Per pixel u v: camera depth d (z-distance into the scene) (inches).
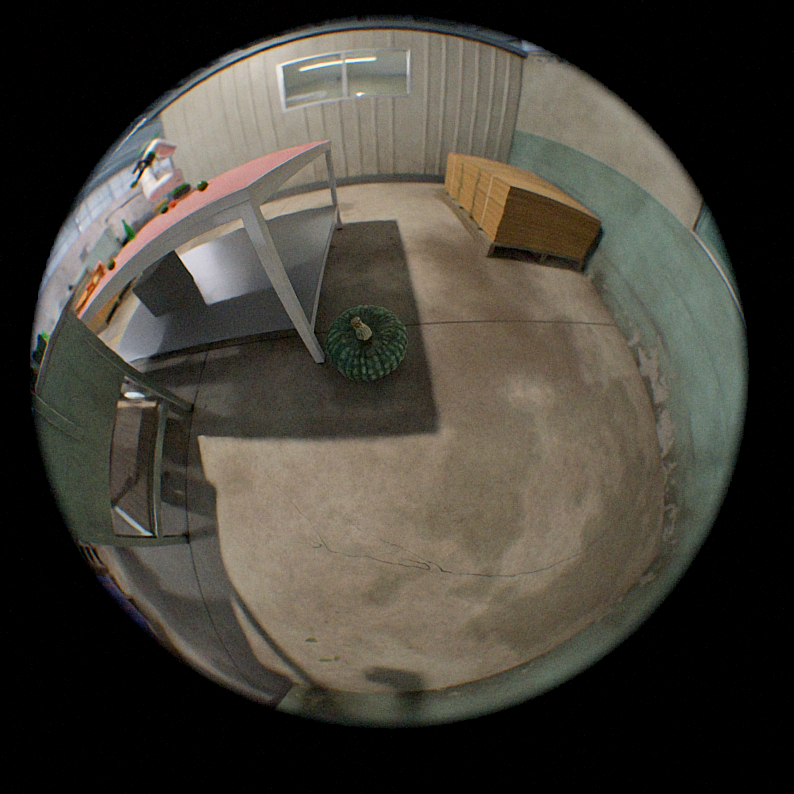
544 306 42.70
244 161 54.94
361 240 53.78
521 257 51.83
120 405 22.74
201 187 17.36
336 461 29.12
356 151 65.26
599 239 39.26
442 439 30.38
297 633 14.53
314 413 32.36
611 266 38.34
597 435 28.58
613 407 30.73
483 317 40.56
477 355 36.62
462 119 48.44
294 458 29.15
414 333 38.77
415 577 21.13
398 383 34.47
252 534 23.13
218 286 34.83
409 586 20.43
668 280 18.41
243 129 38.59
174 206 20.44
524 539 22.38
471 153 65.30
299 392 33.94
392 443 30.29
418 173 77.85
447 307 41.65
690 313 13.26
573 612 11.47
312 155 23.54
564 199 35.54
